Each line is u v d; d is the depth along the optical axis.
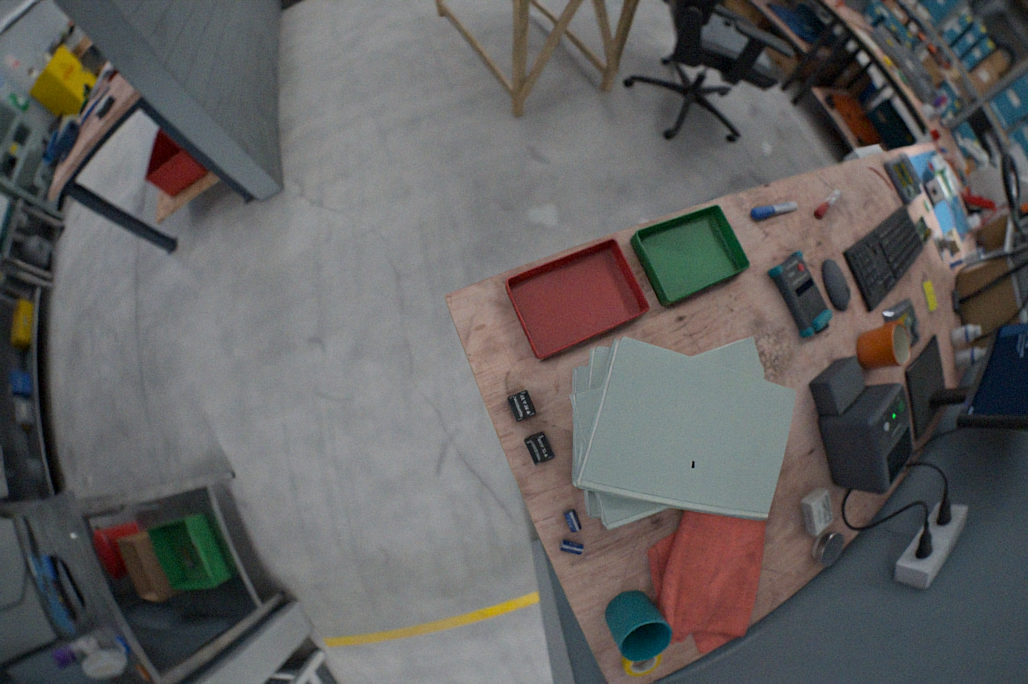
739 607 0.377
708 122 1.559
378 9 1.754
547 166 1.479
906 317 0.467
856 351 0.473
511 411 0.458
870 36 0.854
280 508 1.193
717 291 0.491
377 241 1.409
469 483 1.233
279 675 0.829
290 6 1.836
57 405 1.204
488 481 1.235
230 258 1.400
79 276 1.401
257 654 0.708
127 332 1.326
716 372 0.339
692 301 0.487
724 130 1.552
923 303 0.495
